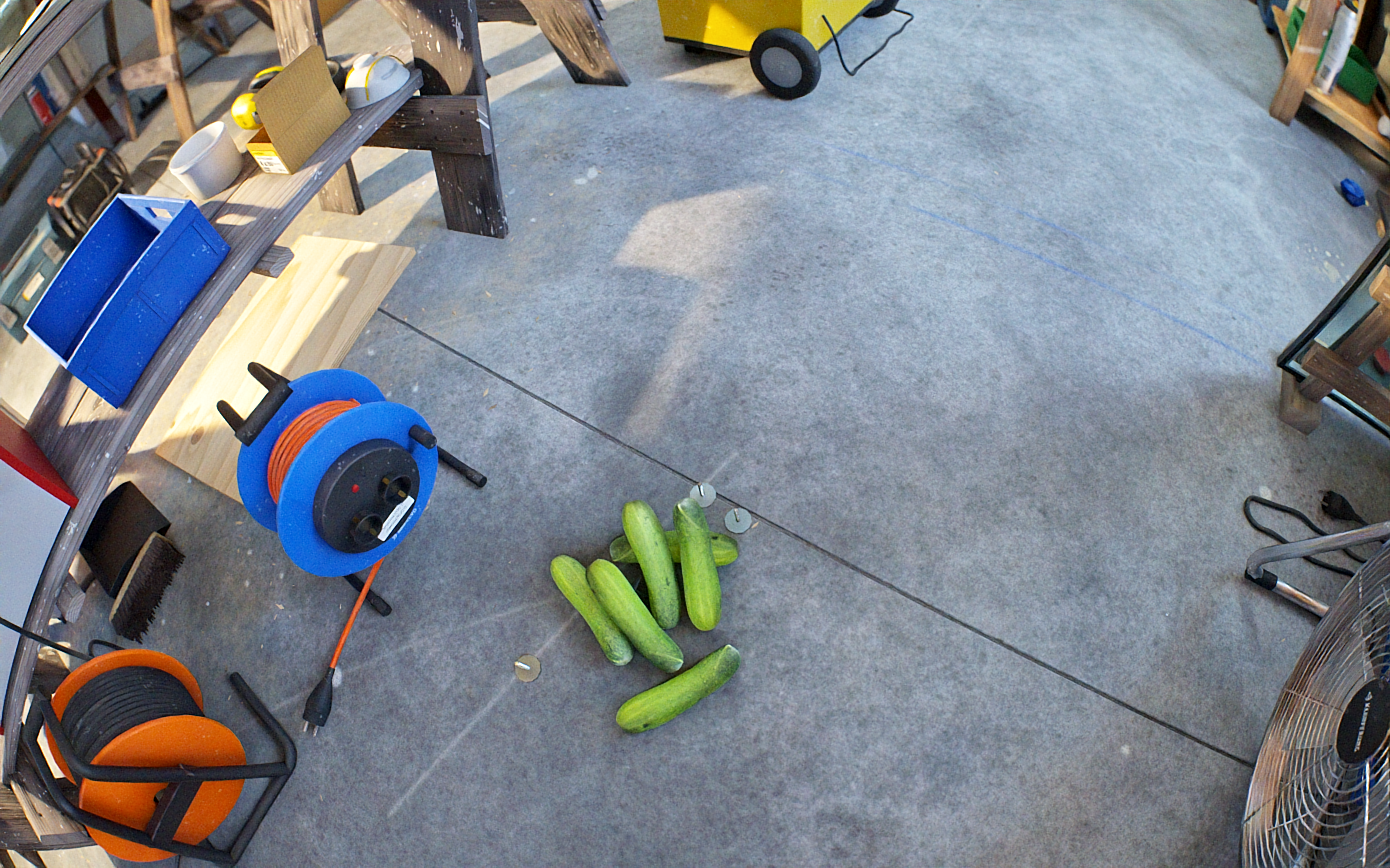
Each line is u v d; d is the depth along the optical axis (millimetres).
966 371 940
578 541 878
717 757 724
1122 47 1380
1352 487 754
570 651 805
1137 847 595
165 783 557
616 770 727
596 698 773
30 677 528
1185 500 798
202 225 738
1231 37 1440
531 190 1258
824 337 996
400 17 1300
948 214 1102
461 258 1185
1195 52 1377
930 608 784
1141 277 994
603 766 731
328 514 692
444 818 709
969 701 719
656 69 1443
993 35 1417
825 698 744
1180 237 1032
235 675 805
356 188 1274
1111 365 917
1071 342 945
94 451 660
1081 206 1087
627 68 1462
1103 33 1419
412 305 1140
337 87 986
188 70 2295
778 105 1312
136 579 859
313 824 708
